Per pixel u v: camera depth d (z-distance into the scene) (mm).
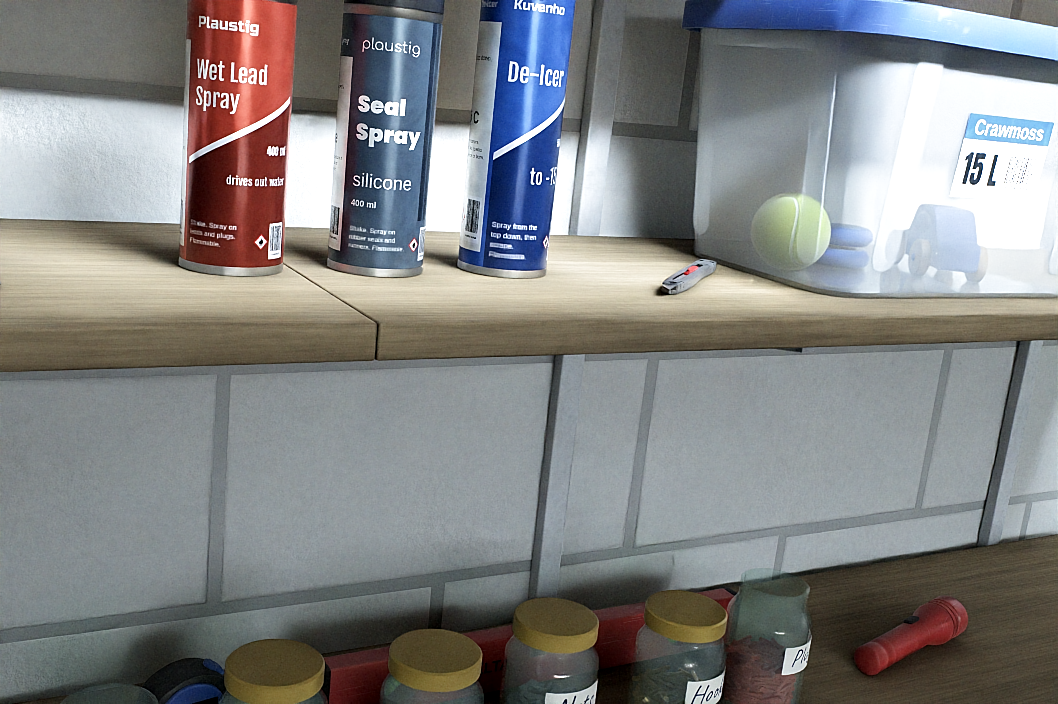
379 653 964
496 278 800
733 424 1260
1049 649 1223
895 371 1367
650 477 1221
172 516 972
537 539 1158
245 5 670
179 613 1000
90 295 616
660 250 1032
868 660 1118
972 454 1477
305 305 648
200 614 1010
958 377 1426
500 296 736
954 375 1421
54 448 910
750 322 754
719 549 1299
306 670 787
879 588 1334
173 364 574
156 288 651
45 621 942
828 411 1328
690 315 741
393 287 728
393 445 1060
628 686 1055
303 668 789
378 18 717
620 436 1187
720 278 907
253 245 709
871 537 1423
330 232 769
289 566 1039
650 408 1199
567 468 1142
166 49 875
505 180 789
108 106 865
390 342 630
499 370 1095
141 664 994
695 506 1263
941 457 1448
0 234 766
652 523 1239
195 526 985
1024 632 1258
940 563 1430
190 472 970
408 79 730
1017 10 1313
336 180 756
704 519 1275
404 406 1055
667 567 1266
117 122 871
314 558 1049
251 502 1005
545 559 1158
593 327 694
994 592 1358
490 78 780
